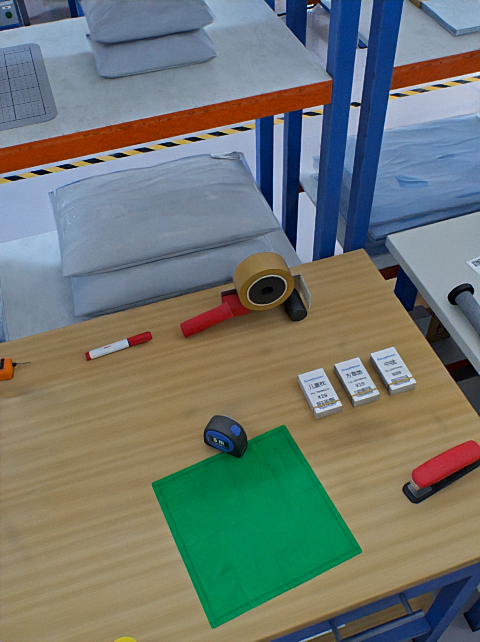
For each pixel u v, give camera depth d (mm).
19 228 2736
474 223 1461
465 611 1662
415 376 1210
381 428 1138
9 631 934
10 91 1142
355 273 1396
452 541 1000
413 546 997
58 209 1473
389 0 1065
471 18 1251
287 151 1734
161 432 1148
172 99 1111
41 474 1100
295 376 1219
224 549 1003
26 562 1000
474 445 1061
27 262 1634
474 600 1679
